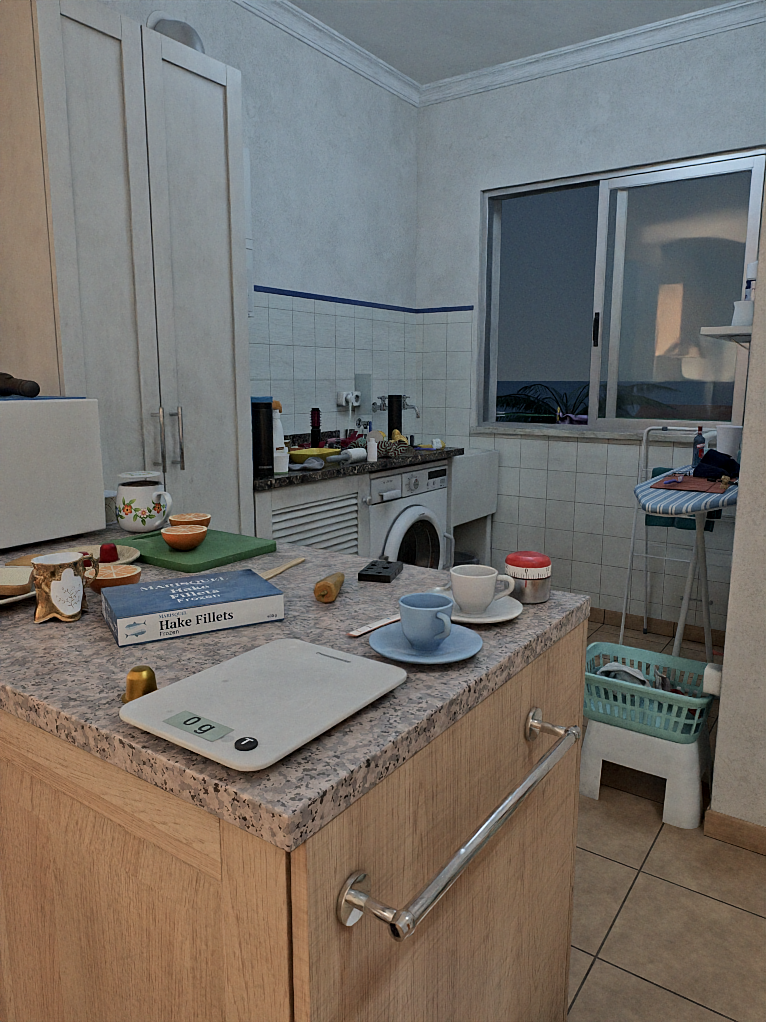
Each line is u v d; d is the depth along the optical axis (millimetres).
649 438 3315
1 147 1661
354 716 640
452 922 733
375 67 3407
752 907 1662
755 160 2974
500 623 883
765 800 1830
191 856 597
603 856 1839
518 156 3506
